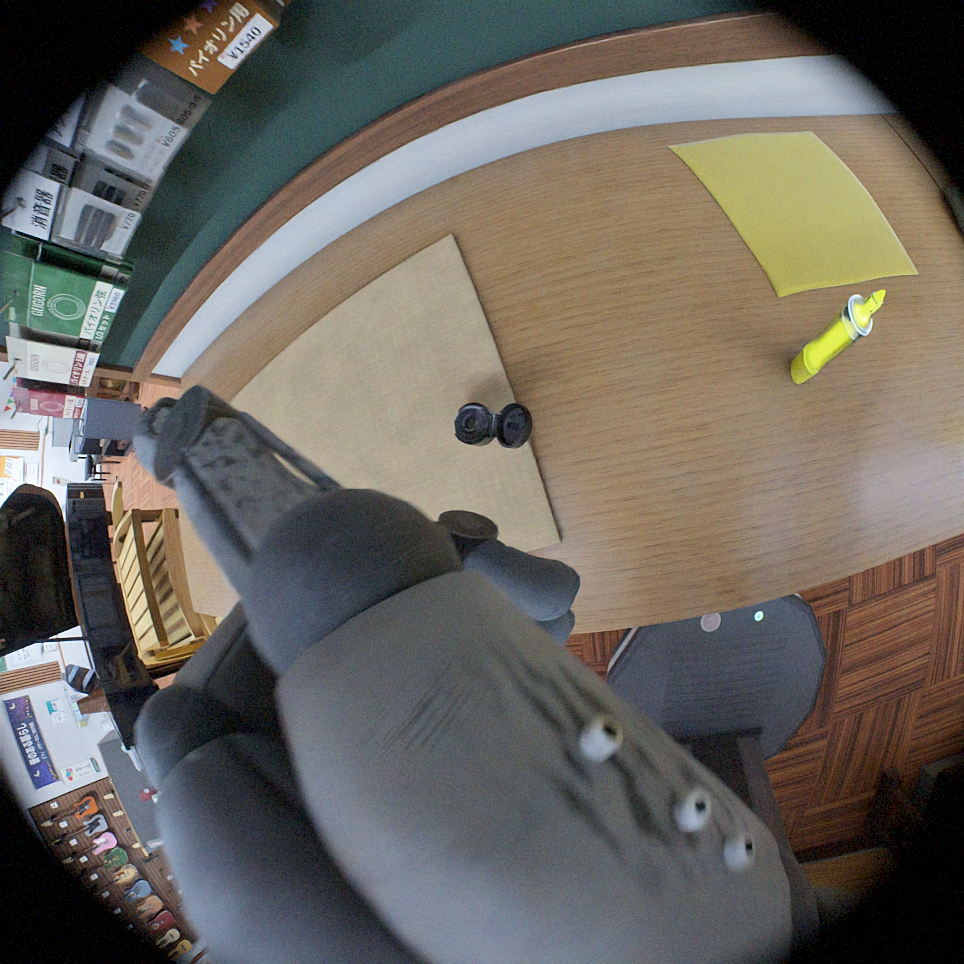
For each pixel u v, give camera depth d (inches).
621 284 9.87
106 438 84.45
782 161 6.57
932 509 5.31
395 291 12.92
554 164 10.50
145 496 102.27
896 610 23.10
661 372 9.53
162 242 9.12
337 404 13.89
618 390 10.04
